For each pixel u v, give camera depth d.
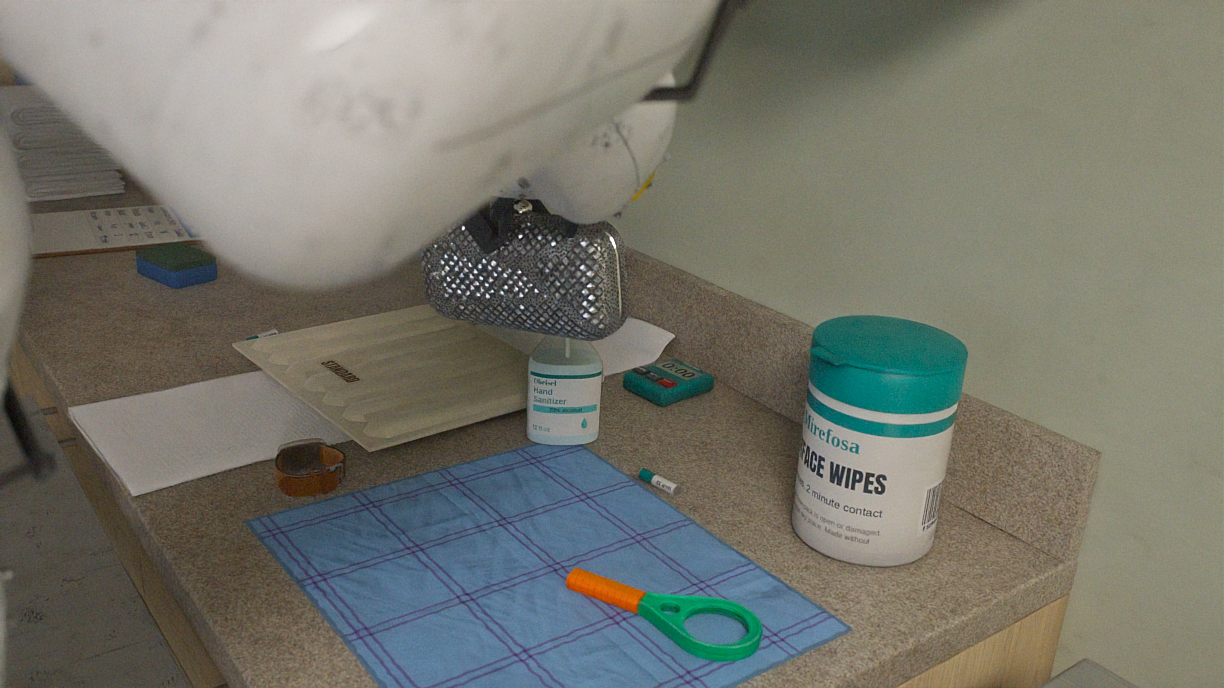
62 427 1.306
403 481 0.994
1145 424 0.877
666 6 0.265
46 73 0.200
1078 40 0.869
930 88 0.988
